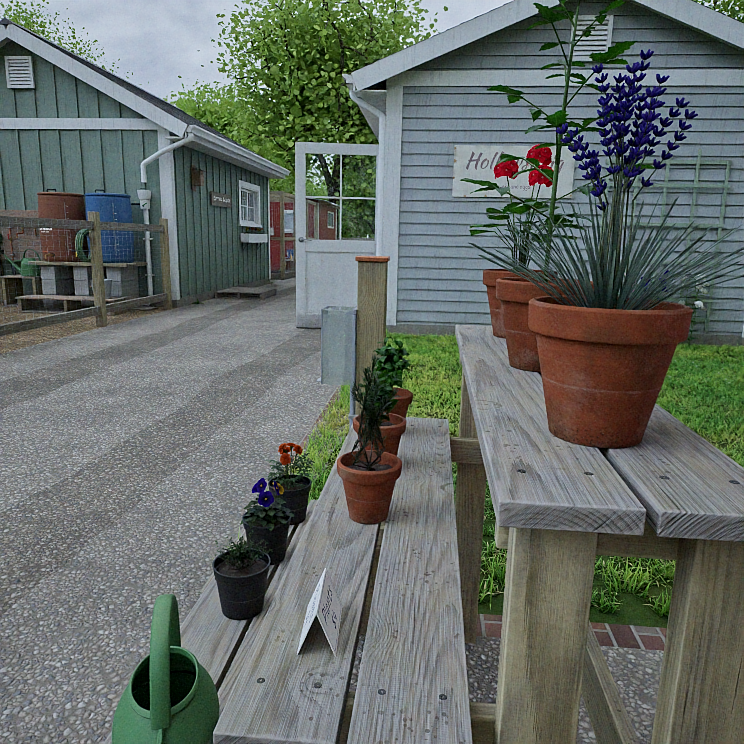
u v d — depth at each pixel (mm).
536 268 6384
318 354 5486
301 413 3629
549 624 540
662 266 6263
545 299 670
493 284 1257
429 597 768
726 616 522
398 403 1363
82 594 1763
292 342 6082
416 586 792
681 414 3684
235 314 8172
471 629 1575
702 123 5951
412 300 6592
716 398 4205
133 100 8014
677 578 547
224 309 8704
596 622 1684
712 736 547
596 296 589
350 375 2015
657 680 1465
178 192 8697
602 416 594
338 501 1043
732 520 463
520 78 6006
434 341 6332
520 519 480
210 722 719
